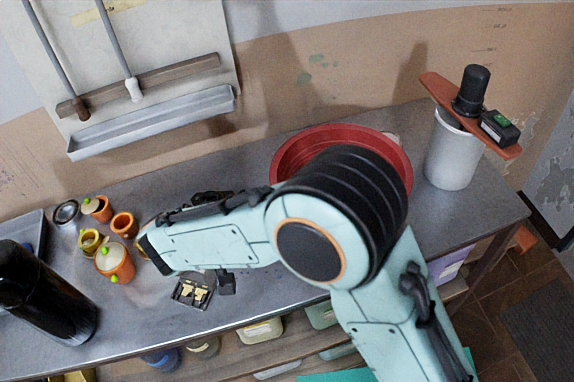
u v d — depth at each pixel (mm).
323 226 164
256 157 867
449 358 213
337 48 785
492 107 1116
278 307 626
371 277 176
